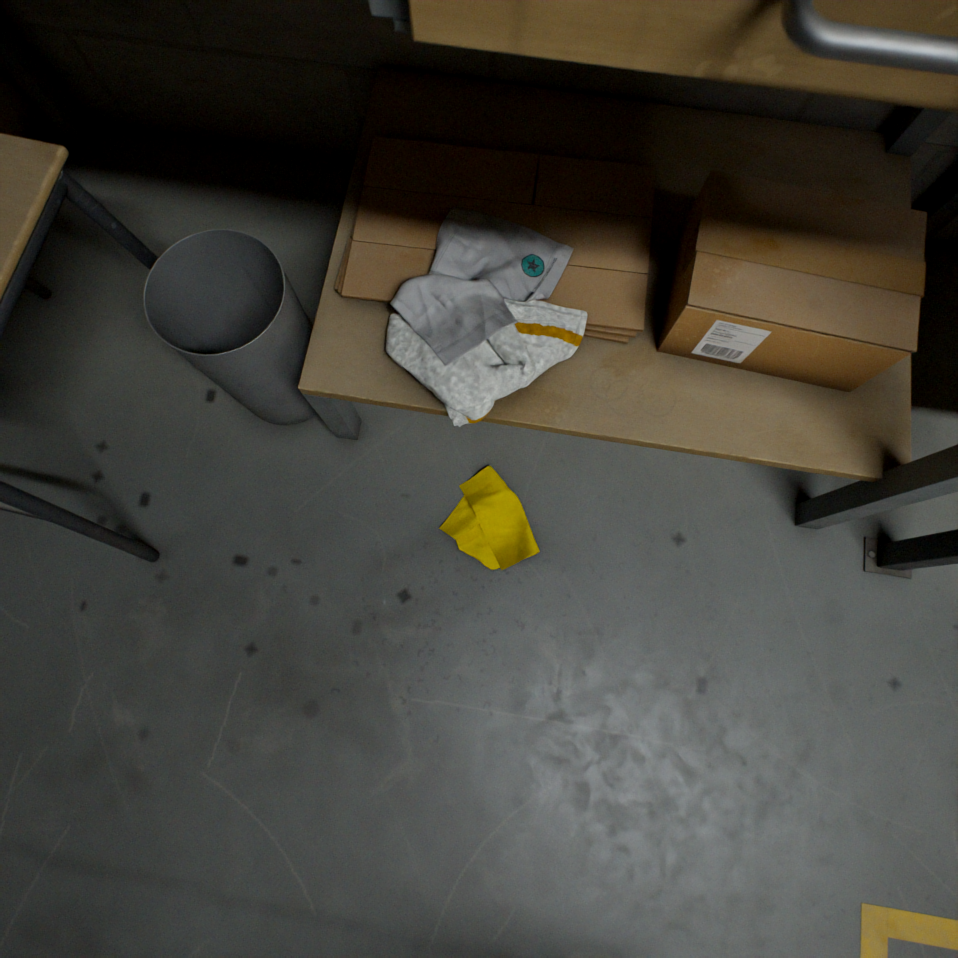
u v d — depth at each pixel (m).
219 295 0.894
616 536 0.988
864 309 0.697
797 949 0.851
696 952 0.851
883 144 0.901
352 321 0.834
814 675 0.937
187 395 1.046
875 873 0.873
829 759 0.909
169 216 1.129
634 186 0.860
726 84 0.882
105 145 1.166
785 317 0.694
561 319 0.803
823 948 0.852
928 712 0.924
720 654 0.945
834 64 0.234
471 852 0.880
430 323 0.801
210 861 0.878
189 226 1.124
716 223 0.722
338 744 0.915
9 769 0.907
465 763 0.908
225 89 1.043
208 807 0.895
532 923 0.859
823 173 0.889
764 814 0.892
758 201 0.730
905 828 0.887
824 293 0.701
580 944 0.853
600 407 0.805
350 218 0.872
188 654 0.946
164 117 1.132
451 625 0.955
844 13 0.215
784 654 0.944
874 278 0.704
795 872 0.874
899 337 0.688
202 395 1.046
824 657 0.943
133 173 1.151
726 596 0.965
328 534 0.989
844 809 0.893
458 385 0.761
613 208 0.851
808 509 0.956
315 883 0.871
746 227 0.720
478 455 1.020
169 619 0.958
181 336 0.841
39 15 0.959
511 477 1.011
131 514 0.998
